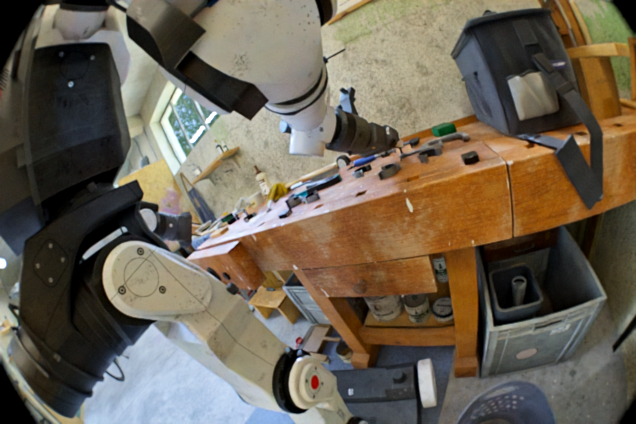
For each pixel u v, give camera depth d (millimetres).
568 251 419
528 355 391
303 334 1257
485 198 287
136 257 163
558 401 220
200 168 1463
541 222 251
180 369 1292
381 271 470
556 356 340
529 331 349
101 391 1043
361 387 621
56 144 77
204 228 1369
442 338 624
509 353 420
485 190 281
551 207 230
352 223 427
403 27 599
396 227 389
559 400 220
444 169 338
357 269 498
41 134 55
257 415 774
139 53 872
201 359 257
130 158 2289
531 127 257
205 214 1835
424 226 363
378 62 727
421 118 781
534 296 377
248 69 108
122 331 133
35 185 59
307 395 292
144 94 1394
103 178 166
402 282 462
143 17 52
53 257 80
